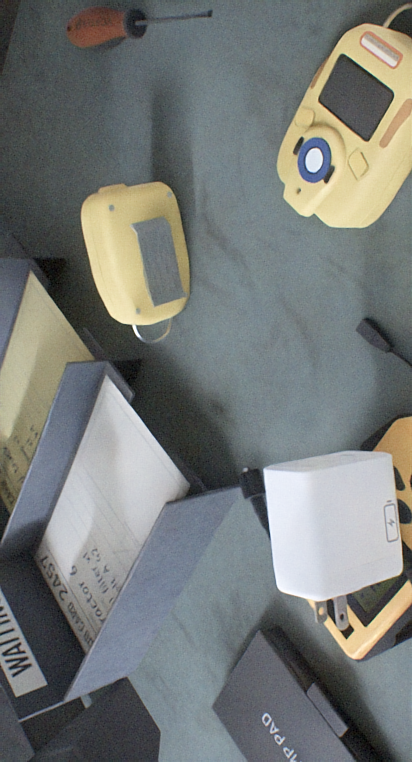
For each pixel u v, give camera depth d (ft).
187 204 1.532
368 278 1.210
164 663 1.728
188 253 1.543
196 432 1.572
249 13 1.358
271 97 1.335
